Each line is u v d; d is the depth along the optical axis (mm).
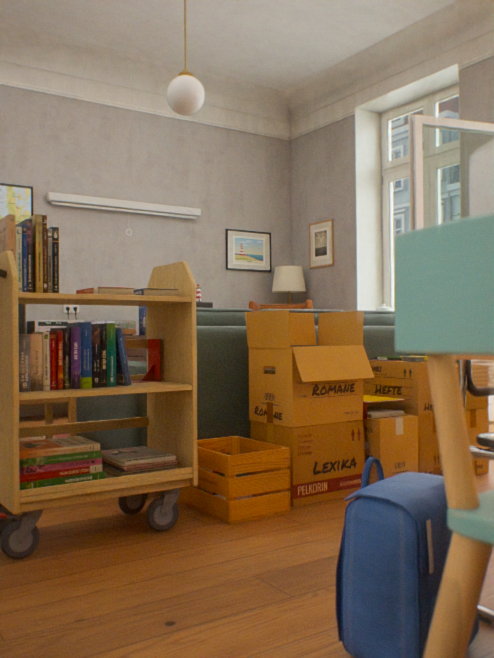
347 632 1422
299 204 7503
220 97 7089
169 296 2369
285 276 7120
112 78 6420
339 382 2867
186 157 6885
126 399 2886
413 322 577
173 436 2542
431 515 1367
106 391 2231
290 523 2482
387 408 3245
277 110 7512
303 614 1676
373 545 1382
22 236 2205
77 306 6201
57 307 6106
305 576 1938
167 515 2402
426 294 560
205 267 6992
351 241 6779
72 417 3086
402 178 6663
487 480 3168
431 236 554
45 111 6072
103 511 2679
